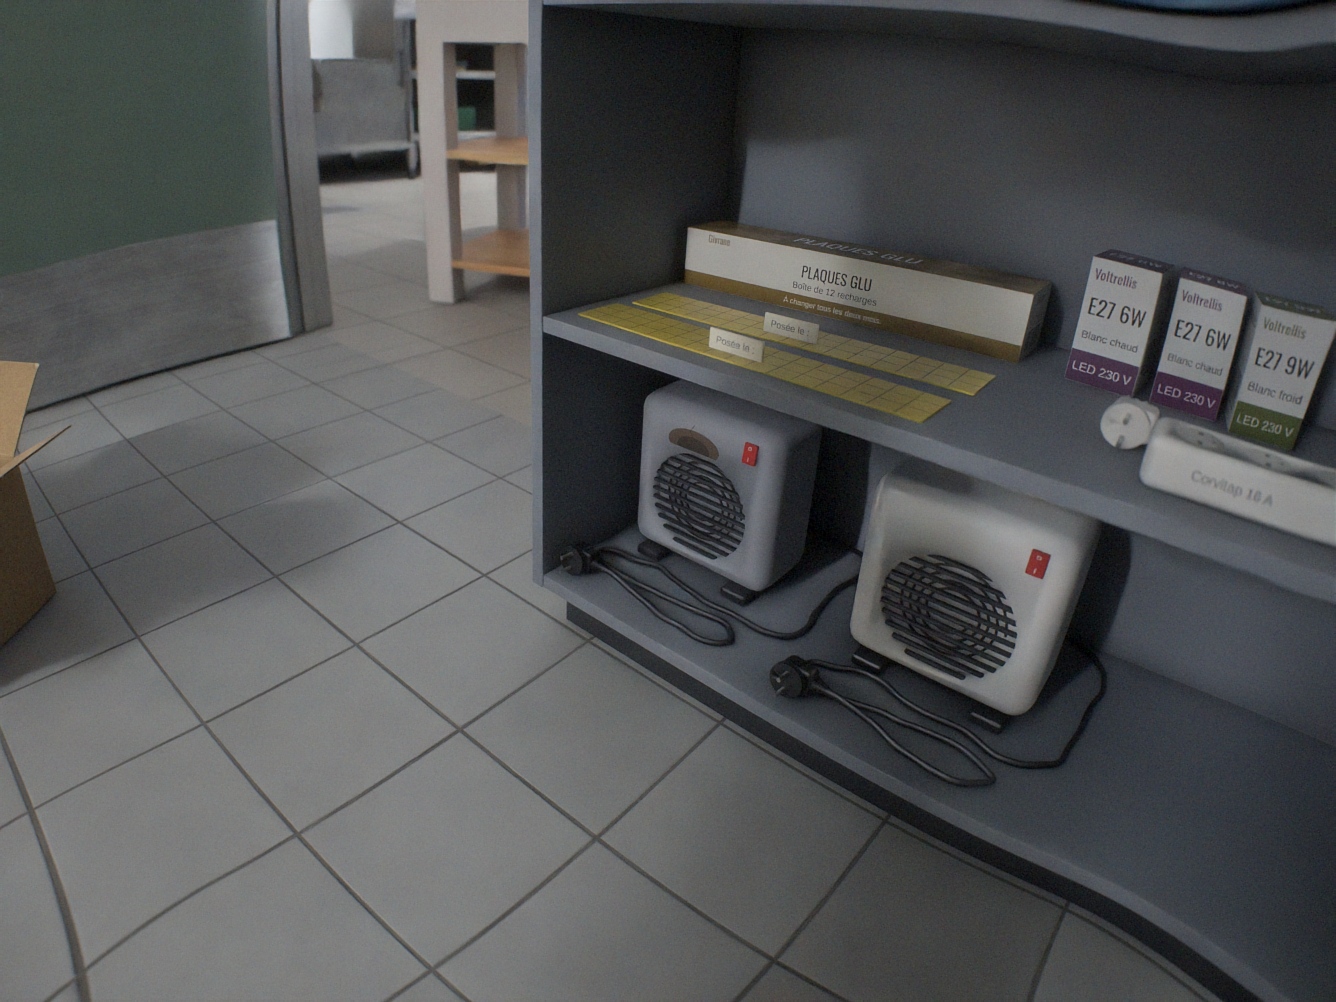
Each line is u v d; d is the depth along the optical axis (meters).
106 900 0.613
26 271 1.412
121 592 1.020
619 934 0.647
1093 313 0.701
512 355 1.935
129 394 1.617
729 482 0.899
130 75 1.459
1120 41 0.481
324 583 1.077
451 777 0.796
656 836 0.745
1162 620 0.821
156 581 1.051
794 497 0.904
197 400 1.606
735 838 0.746
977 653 0.759
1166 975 0.604
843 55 0.881
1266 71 0.503
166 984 0.560
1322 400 0.657
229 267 1.781
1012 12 0.473
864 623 0.834
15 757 0.738
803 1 0.561
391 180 4.446
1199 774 0.690
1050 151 0.772
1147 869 0.596
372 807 0.754
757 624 0.905
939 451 0.595
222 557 1.116
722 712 0.890
